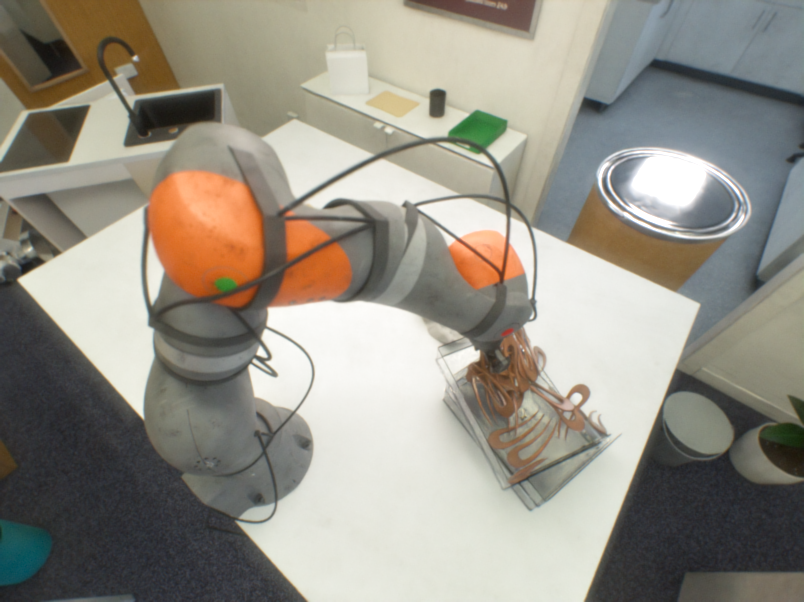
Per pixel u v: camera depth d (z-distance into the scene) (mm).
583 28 1332
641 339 1139
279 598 1511
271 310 1219
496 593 793
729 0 3432
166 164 344
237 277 330
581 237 1742
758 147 3242
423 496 901
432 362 1104
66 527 1664
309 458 939
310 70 2349
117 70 3147
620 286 1257
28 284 1295
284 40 2320
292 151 1731
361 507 889
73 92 3032
